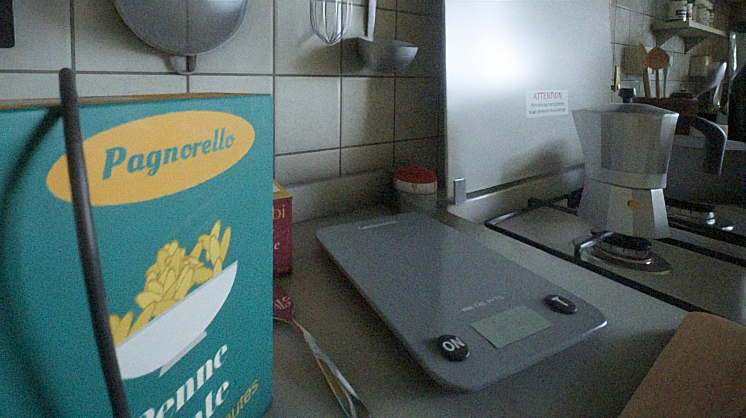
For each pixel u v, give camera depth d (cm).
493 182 53.5
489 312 23.8
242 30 39.9
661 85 114.7
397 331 22.0
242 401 16.6
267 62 41.7
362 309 26.9
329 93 46.6
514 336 21.6
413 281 27.5
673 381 18.8
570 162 66.5
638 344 23.4
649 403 17.5
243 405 16.6
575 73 67.9
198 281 13.8
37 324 8.9
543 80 61.6
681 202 55.1
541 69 61.3
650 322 25.6
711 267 40.2
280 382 20.3
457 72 49.3
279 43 42.4
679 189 51.4
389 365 21.6
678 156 51.4
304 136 44.9
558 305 24.3
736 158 48.2
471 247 33.2
